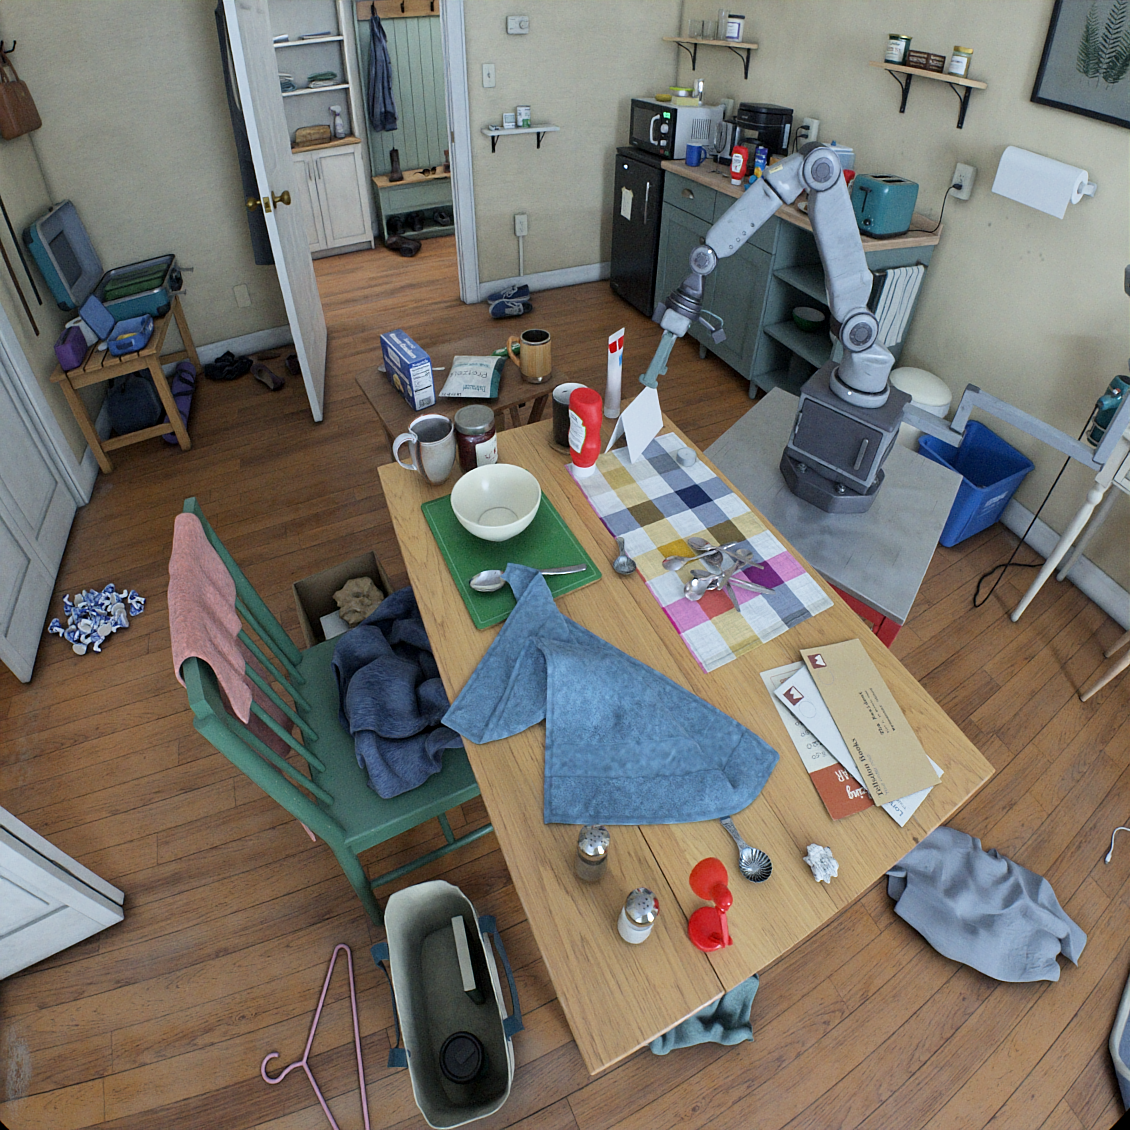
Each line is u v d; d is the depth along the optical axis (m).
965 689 1.535
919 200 2.084
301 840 1.245
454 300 3.543
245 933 1.076
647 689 0.725
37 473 1.823
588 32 2.888
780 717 0.720
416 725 0.929
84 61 1.978
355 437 2.463
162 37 2.081
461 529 0.972
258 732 0.941
